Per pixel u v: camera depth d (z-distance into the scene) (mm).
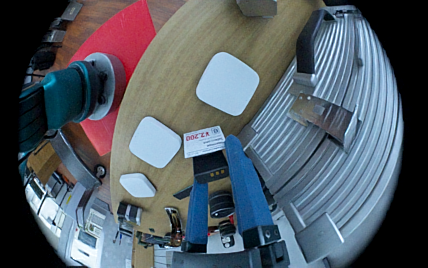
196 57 109
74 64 57
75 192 717
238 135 160
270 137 111
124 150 147
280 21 86
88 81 85
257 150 119
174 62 107
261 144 119
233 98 126
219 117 149
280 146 96
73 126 691
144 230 357
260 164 106
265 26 93
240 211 53
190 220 86
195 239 68
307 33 53
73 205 548
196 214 91
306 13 65
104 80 129
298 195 60
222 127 157
